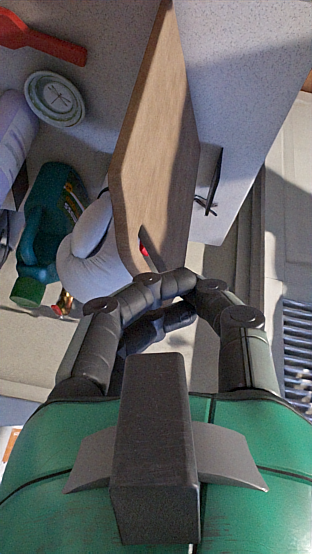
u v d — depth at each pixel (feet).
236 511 0.195
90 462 0.225
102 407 0.279
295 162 3.502
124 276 1.515
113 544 0.183
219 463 0.211
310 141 3.693
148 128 0.943
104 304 0.474
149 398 0.203
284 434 0.252
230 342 0.425
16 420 0.790
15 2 1.281
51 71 1.520
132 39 1.330
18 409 0.790
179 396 0.202
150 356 0.239
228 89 1.449
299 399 2.420
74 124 1.691
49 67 1.503
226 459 0.216
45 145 1.962
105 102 1.619
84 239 1.427
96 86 1.549
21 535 0.219
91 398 0.299
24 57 1.481
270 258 2.887
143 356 0.240
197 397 0.279
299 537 0.199
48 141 1.928
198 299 0.573
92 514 0.200
